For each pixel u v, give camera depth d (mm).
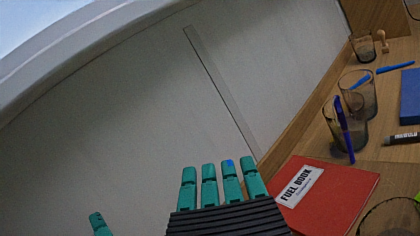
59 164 288
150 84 371
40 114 276
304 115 576
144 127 364
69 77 301
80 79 310
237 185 205
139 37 362
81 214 299
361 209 303
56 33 282
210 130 431
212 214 152
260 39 515
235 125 464
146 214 357
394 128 392
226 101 451
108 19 242
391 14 655
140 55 363
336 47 741
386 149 367
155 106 375
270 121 521
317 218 332
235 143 463
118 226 329
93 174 315
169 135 387
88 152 314
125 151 345
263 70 514
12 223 235
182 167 397
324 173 407
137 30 331
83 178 306
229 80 460
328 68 692
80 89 310
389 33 704
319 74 655
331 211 327
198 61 422
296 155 500
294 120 554
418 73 432
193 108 414
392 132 388
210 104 433
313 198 373
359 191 323
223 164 246
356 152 415
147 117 367
